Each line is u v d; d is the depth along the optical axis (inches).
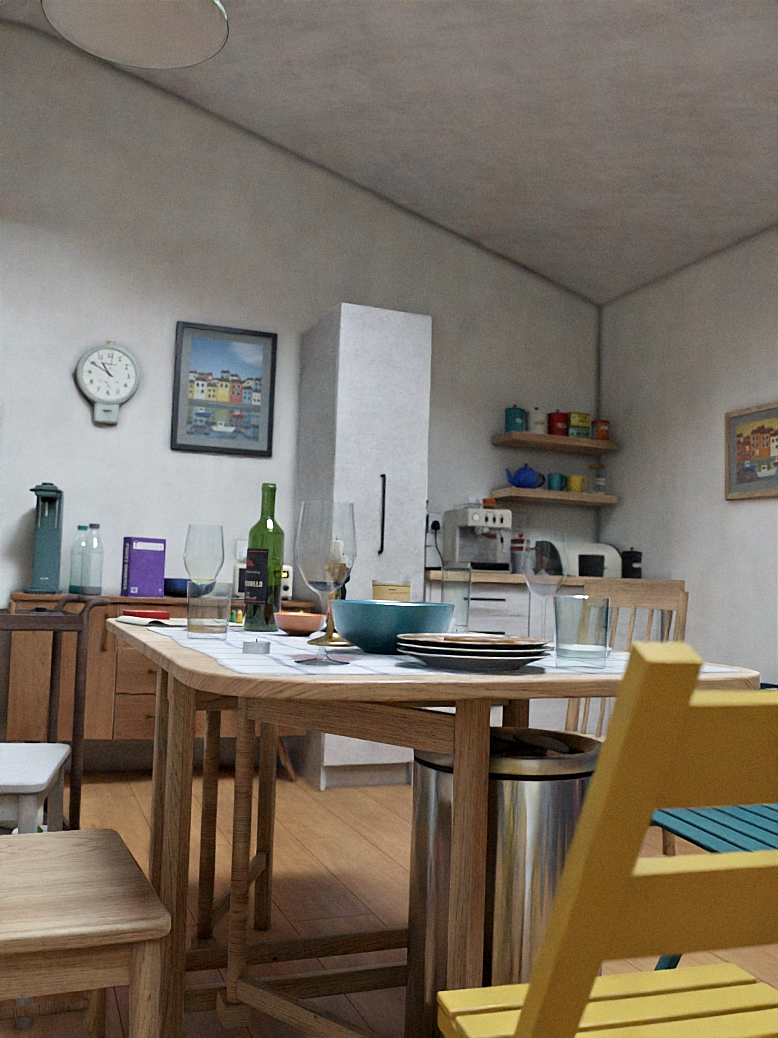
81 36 70.31
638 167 148.83
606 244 174.91
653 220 162.26
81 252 161.40
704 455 166.39
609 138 143.91
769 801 20.81
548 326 195.28
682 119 134.39
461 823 48.61
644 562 180.99
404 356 157.73
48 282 159.10
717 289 165.45
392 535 155.06
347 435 153.17
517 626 162.69
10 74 158.54
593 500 186.57
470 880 48.00
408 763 156.54
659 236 166.63
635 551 174.77
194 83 163.17
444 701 68.62
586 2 118.14
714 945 22.56
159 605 146.51
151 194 166.44
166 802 61.19
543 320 194.92
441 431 184.79
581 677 44.10
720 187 147.23
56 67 161.46
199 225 169.34
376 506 154.32
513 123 147.61
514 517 188.95
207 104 168.67
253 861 84.76
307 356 171.35
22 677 138.49
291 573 163.48
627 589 98.54
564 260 185.73
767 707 19.57
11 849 50.38
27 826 66.93
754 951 85.50
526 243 183.74
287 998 56.61
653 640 172.99
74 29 69.57
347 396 153.56
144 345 164.52
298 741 162.14
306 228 176.88
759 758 20.15
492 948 50.78
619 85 131.50
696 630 165.61
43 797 72.93
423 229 185.93
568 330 197.04
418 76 143.20
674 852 88.28
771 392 151.72
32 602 139.64
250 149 173.70
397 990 75.38
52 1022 67.17
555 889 51.23
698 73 124.33
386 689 39.59
